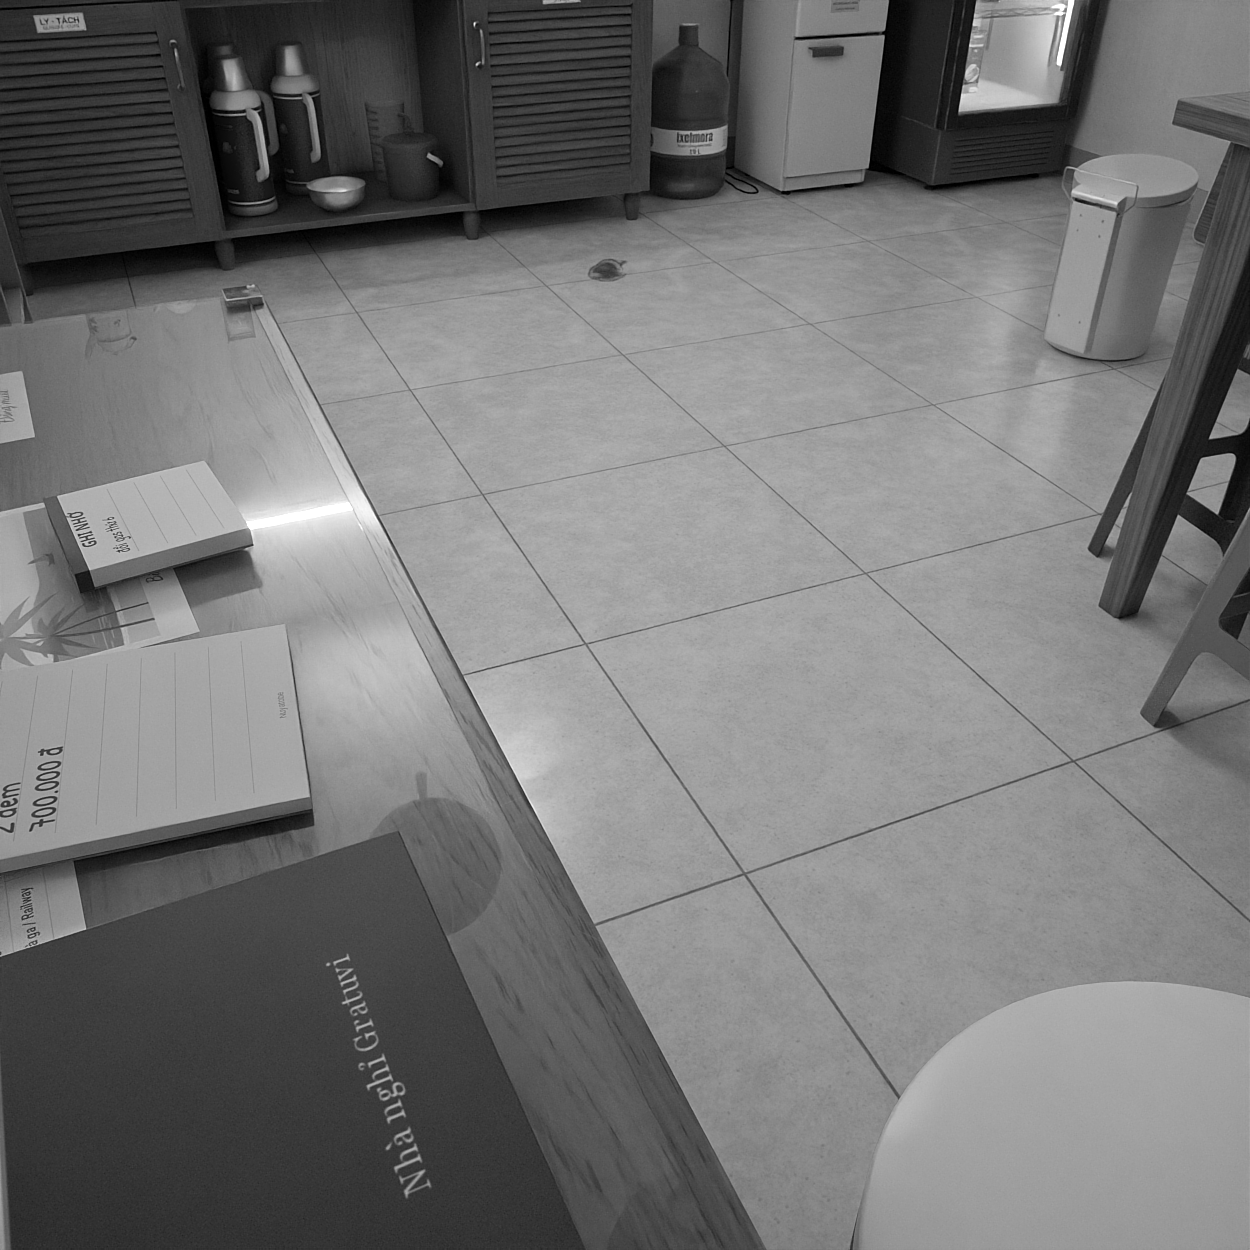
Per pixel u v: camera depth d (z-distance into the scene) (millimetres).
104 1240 256
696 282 3058
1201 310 1536
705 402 2450
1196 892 1359
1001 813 1463
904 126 3798
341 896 338
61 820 379
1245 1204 443
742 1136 1106
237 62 2949
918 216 3568
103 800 387
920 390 2511
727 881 1367
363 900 337
